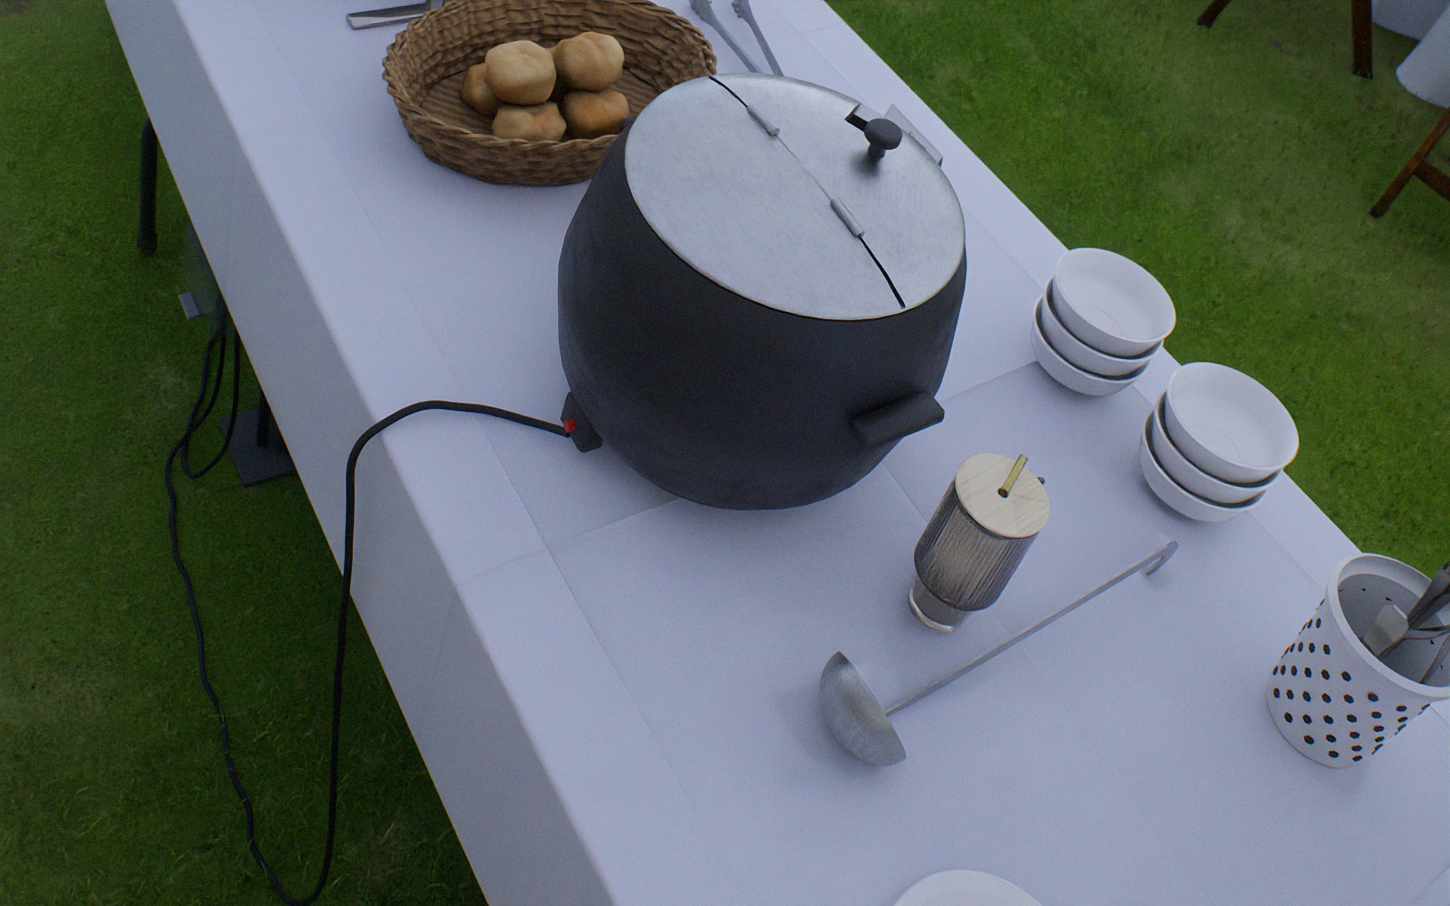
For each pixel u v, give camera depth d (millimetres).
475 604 1026
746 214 1036
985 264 1463
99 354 2035
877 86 1682
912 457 1231
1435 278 2922
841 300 997
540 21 1562
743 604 1075
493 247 1326
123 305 2116
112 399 1978
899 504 1186
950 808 975
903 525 1169
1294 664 1071
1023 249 1496
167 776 1582
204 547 1828
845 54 1722
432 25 1467
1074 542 1192
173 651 1706
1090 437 1296
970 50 3236
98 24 2626
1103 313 1350
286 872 1530
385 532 1155
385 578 1172
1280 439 1219
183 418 1981
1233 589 1187
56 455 1886
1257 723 1083
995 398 1310
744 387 1005
